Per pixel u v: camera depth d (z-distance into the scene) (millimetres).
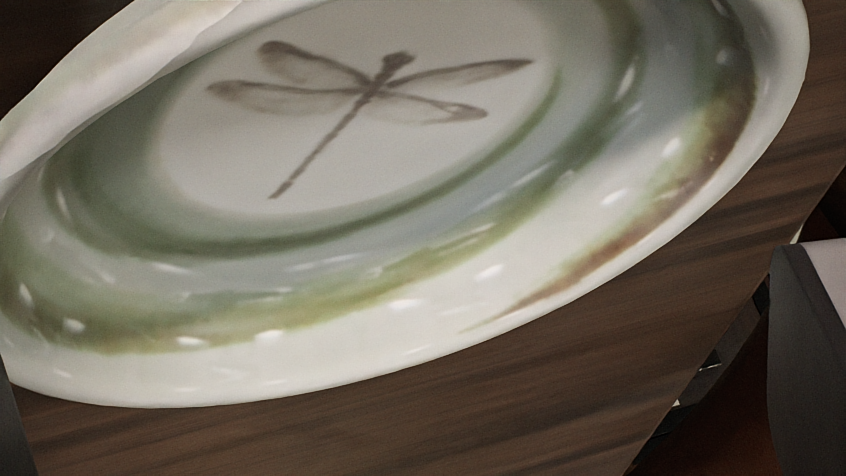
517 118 181
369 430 303
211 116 159
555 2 160
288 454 300
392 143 177
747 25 153
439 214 195
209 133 162
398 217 194
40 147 126
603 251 195
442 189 191
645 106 180
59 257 167
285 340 197
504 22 161
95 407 245
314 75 158
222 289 190
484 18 159
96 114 124
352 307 200
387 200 190
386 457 323
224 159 168
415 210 193
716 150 178
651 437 2055
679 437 624
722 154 178
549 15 162
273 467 304
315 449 302
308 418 284
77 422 248
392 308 201
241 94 157
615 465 398
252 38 148
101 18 152
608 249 194
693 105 176
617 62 173
